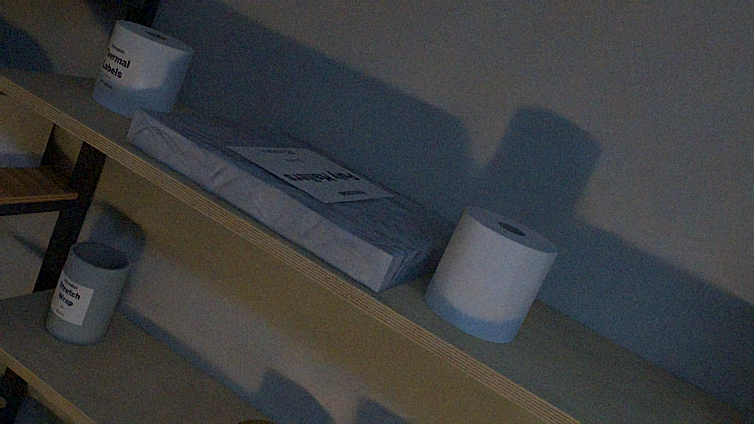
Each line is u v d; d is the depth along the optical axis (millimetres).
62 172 1301
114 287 1118
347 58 1074
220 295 1183
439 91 1022
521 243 741
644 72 917
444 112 1021
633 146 926
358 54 1067
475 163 1007
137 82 978
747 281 884
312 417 1128
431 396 1050
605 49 933
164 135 858
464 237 764
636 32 918
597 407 720
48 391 1012
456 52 1009
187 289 1208
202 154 837
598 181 945
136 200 1240
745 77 873
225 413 1118
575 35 947
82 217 1259
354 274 766
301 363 1131
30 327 1118
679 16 898
